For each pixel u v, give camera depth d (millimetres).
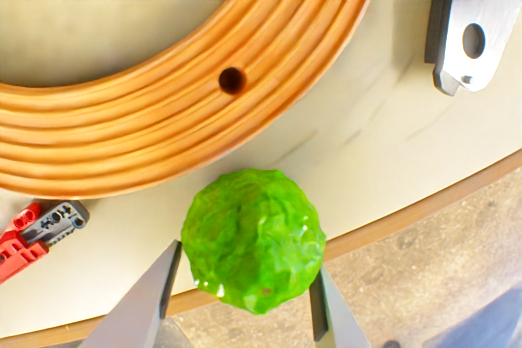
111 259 151
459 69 122
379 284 1423
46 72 112
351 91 138
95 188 115
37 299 153
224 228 99
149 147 111
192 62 101
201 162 117
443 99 148
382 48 133
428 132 154
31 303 154
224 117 113
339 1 103
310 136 143
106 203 139
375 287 1426
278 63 107
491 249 1537
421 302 1570
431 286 1530
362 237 172
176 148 114
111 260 151
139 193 140
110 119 105
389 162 157
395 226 174
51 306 156
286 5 101
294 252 100
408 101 145
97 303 160
